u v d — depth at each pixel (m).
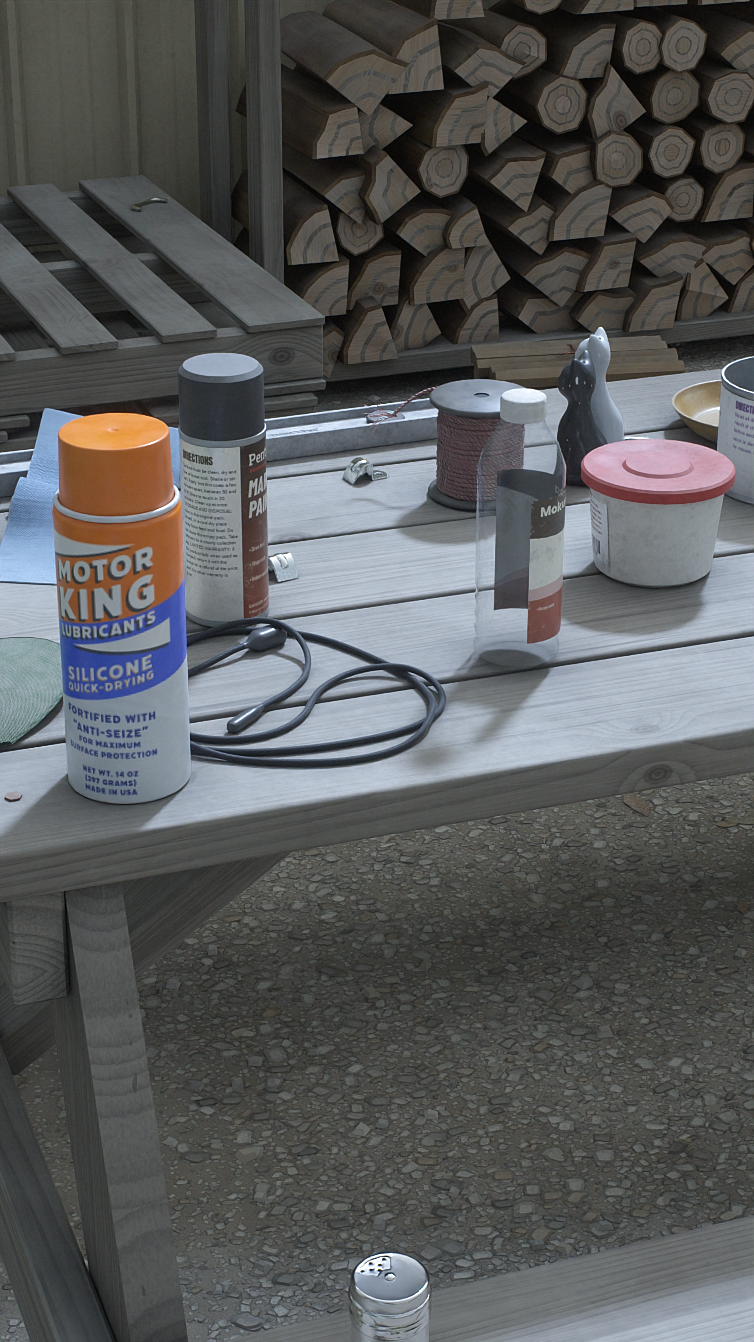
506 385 2.095
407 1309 1.481
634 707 1.730
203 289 4.014
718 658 1.806
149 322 3.833
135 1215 1.597
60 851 1.551
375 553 1.987
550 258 4.642
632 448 1.959
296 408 3.893
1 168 4.744
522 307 4.692
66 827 1.569
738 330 4.835
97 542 1.517
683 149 4.660
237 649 1.797
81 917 1.591
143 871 1.579
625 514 1.894
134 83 4.746
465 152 4.518
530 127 4.737
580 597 1.906
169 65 4.772
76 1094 1.658
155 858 1.578
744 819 3.132
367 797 1.615
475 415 2.033
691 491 1.873
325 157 4.389
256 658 1.802
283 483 2.133
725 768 1.707
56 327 3.804
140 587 1.533
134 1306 1.595
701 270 4.775
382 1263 1.512
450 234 4.548
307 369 3.901
